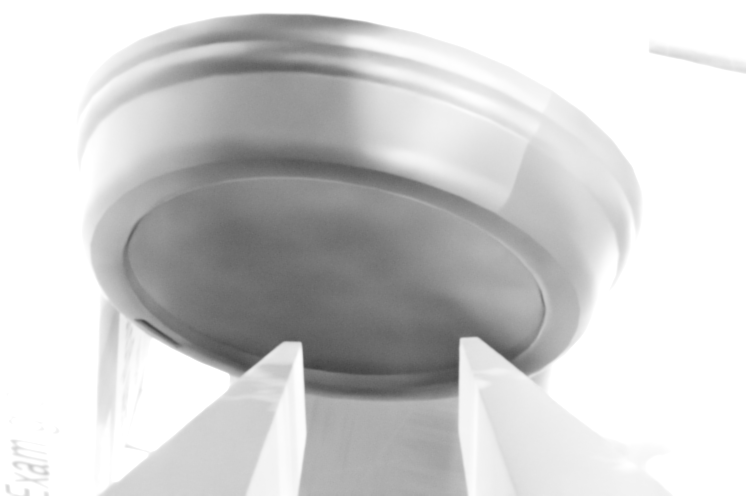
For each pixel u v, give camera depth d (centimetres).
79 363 33.5
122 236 19.3
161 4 19.0
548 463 13.2
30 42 25.0
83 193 19.4
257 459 13.4
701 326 38.1
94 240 19.5
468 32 17.9
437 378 21.6
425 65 17.5
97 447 38.1
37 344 33.0
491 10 18.2
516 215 17.9
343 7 17.8
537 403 14.2
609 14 19.7
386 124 17.4
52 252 29.4
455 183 17.6
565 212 18.3
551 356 20.4
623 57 19.8
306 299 20.4
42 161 26.7
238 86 17.8
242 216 19.0
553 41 18.5
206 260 19.9
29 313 31.8
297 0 17.9
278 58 17.6
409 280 19.7
